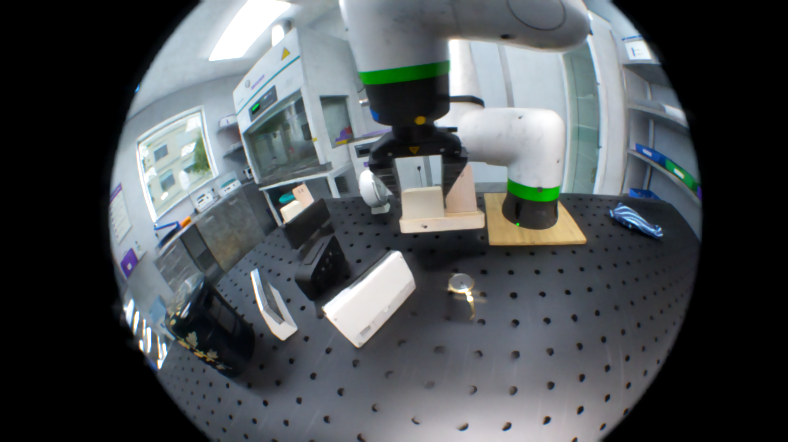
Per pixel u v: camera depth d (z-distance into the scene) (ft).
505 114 0.969
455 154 0.850
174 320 0.228
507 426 0.278
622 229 0.809
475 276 0.971
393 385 0.534
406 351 0.671
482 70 4.058
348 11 0.280
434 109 0.561
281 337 0.715
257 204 7.817
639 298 0.337
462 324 0.738
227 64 3.346
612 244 0.761
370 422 0.382
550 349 0.487
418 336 0.730
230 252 4.958
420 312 0.846
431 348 0.665
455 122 1.167
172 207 3.061
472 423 0.328
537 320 0.626
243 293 1.073
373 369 0.607
